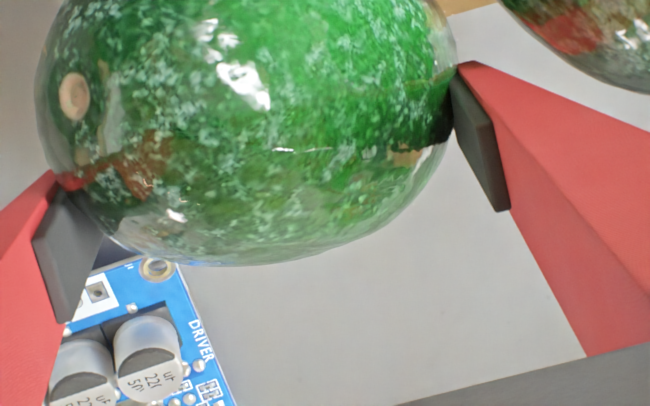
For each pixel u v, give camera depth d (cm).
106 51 15.3
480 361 24.7
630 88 16.9
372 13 16.5
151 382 21.3
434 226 22.9
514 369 25.0
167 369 21.2
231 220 15.8
